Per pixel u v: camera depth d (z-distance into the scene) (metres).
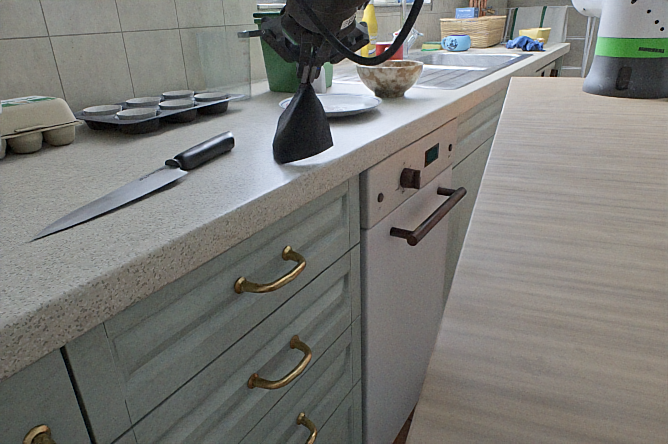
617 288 0.274
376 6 1.942
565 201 0.397
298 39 0.536
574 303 0.262
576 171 0.467
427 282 1.162
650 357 0.221
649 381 0.207
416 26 2.208
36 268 0.378
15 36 0.818
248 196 0.512
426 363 1.295
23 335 0.321
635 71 0.798
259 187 0.537
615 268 0.295
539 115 0.706
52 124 0.711
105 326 0.416
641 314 0.251
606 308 0.257
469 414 0.193
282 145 0.622
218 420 0.585
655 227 0.346
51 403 0.386
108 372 0.428
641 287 0.275
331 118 0.870
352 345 0.875
